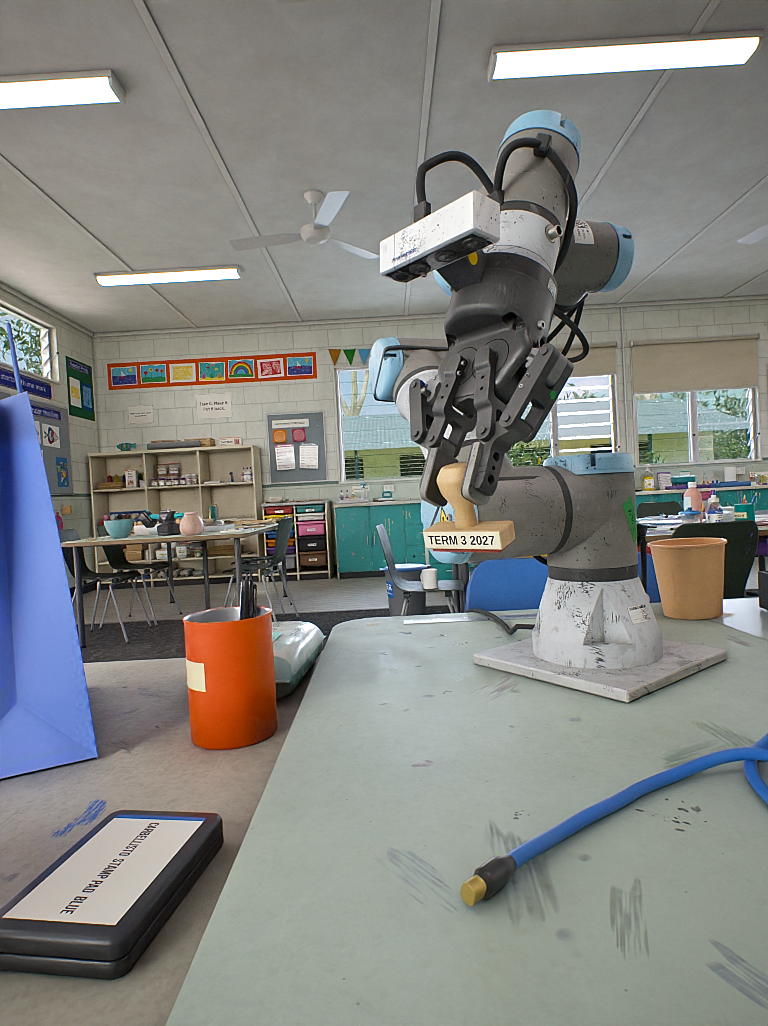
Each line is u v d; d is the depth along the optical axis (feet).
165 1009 0.829
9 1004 0.852
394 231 15.525
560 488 1.906
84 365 22.302
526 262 1.375
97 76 9.276
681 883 0.930
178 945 0.949
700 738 1.445
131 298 19.403
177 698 2.172
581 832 1.081
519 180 1.459
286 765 1.421
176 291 18.993
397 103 10.455
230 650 1.687
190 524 12.674
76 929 0.906
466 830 1.108
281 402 23.043
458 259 1.338
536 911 0.886
